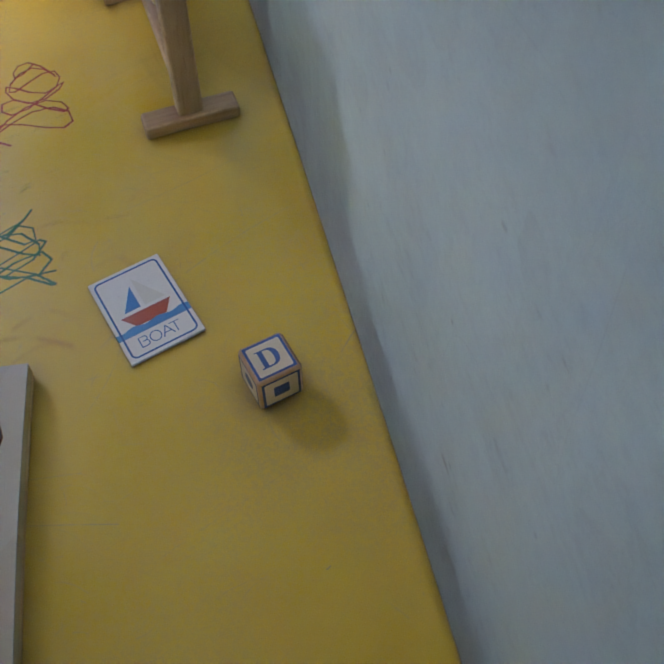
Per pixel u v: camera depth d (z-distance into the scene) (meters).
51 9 0.885
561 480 0.324
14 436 0.562
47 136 0.761
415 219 0.466
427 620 0.504
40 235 0.690
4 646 0.479
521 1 0.266
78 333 0.632
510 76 0.290
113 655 0.494
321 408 0.591
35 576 0.523
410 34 0.397
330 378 0.605
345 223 0.693
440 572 0.598
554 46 0.251
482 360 0.397
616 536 0.281
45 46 0.844
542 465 0.343
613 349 0.257
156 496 0.555
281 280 0.656
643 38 0.200
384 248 0.563
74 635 0.501
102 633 0.502
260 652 0.495
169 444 0.577
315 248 0.674
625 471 0.265
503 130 0.309
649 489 0.250
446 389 0.477
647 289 0.228
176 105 0.739
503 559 0.428
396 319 0.573
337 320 0.634
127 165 0.735
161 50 0.765
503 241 0.335
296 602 0.513
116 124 0.767
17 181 0.728
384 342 0.633
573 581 0.331
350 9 0.509
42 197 0.716
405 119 0.441
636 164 0.219
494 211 0.338
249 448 0.574
